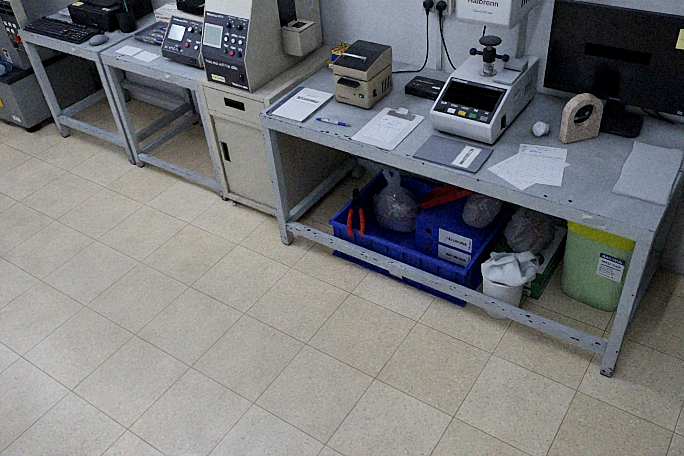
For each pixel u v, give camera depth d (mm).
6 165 3516
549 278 2524
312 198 2860
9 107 3691
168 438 2119
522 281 2210
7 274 2816
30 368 2395
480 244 2486
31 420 2216
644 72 2016
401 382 2219
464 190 2446
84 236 2981
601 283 2321
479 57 2275
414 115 2316
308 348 2367
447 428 2069
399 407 2143
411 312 2464
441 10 2382
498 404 2123
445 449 2013
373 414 2130
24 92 3621
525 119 2245
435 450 2013
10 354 2456
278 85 2565
